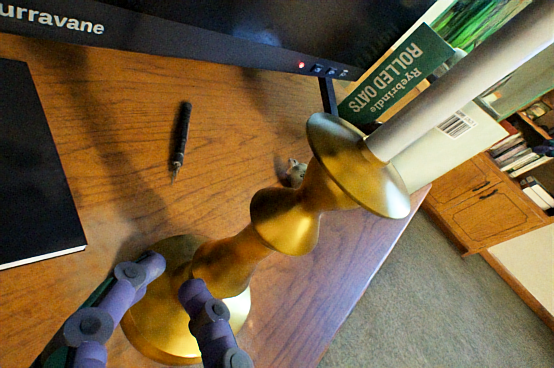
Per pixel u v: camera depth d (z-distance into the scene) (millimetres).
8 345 136
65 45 274
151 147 258
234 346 104
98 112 247
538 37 68
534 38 69
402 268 1436
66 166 202
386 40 450
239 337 198
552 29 67
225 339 104
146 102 290
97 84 266
